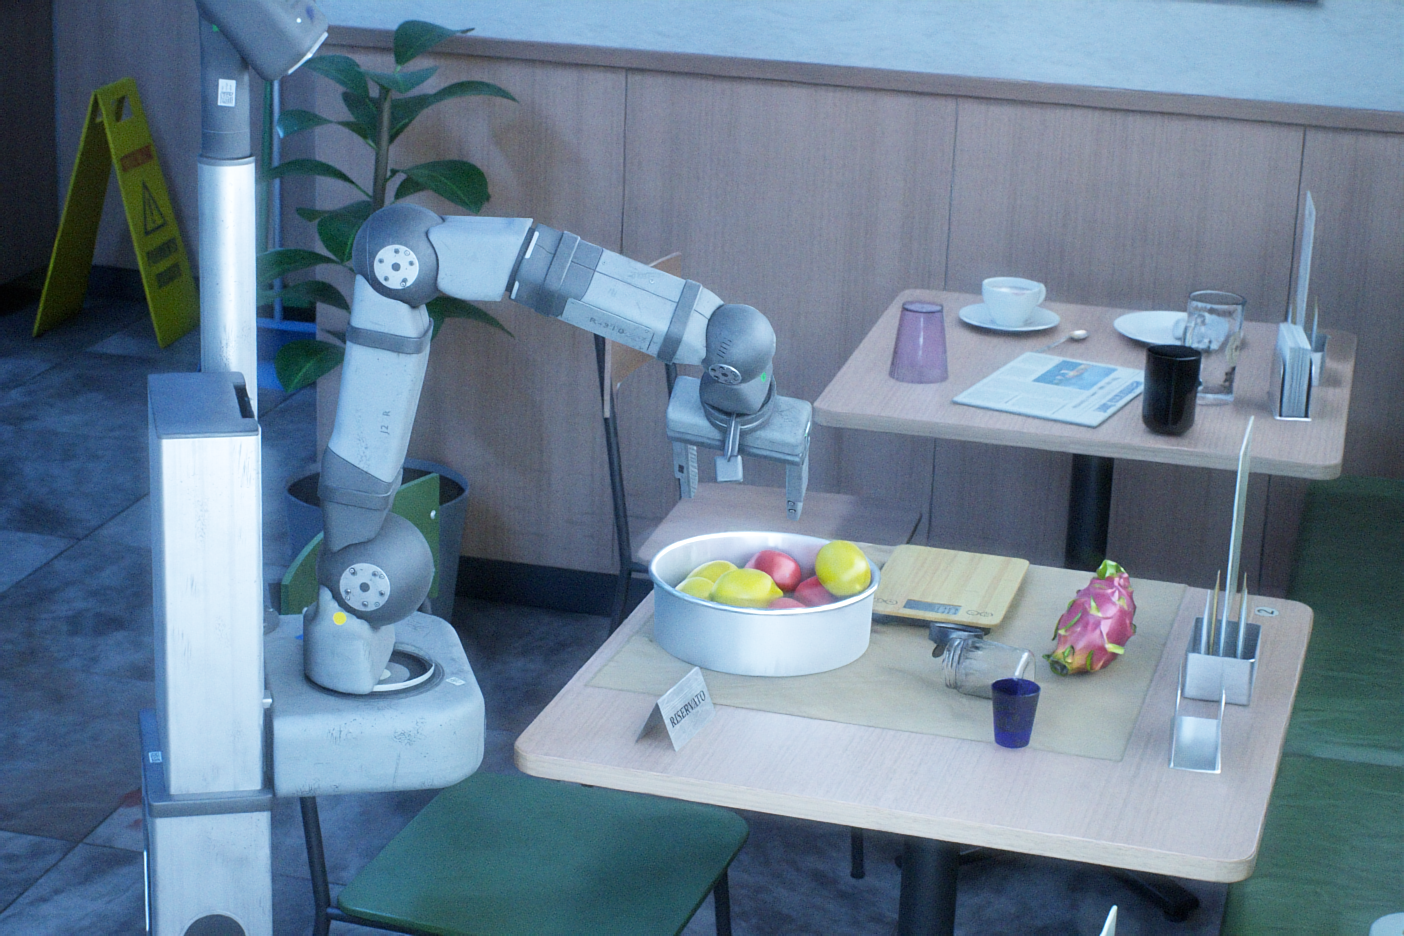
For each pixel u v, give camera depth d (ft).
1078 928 13.062
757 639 9.314
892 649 9.644
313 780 8.297
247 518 8.034
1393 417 15.139
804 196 15.636
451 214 16.213
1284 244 15.022
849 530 13.824
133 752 14.565
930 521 16.024
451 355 16.470
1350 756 11.392
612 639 9.646
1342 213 14.895
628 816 10.599
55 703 15.136
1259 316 15.170
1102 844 8.247
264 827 8.293
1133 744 8.941
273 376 21.189
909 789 8.552
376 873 10.064
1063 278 15.390
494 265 8.068
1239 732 9.063
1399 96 14.664
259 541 8.073
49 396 20.524
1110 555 15.780
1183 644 9.794
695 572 9.826
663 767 8.642
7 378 20.923
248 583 8.095
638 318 8.075
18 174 22.311
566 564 16.669
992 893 13.378
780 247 15.758
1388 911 9.984
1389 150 14.735
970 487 15.878
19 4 22.002
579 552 16.625
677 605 9.427
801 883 13.409
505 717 15.188
